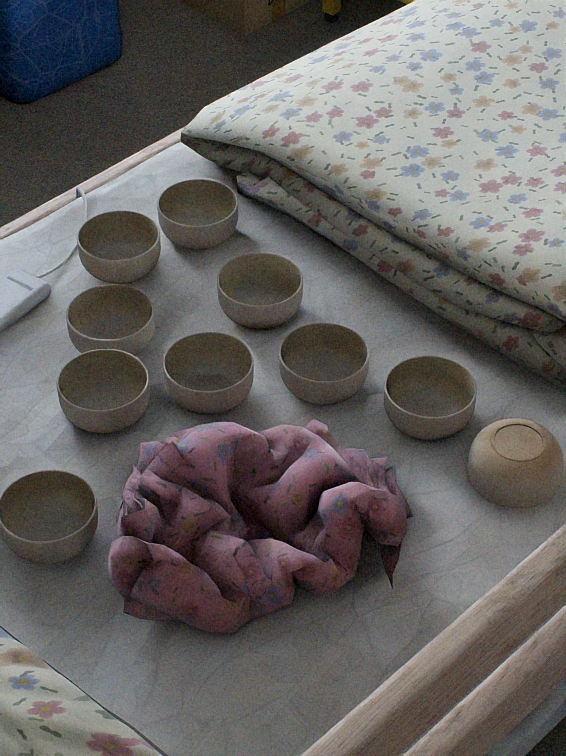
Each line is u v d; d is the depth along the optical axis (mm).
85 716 1331
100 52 3206
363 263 1942
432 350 1825
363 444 1714
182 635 1524
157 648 1512
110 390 1766
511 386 1781
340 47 2178
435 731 1314
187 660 1502
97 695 1473
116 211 1938
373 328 1853
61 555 1563
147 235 1945
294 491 1566
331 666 1497
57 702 1331
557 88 2046
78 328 1830
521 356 1758
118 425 1701
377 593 1562
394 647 1513
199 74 3241
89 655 1506
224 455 1580
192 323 1859
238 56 3292
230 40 3338
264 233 1985
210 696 1472
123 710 1460
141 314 1842
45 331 1849
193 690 1477
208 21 3395
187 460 1562
